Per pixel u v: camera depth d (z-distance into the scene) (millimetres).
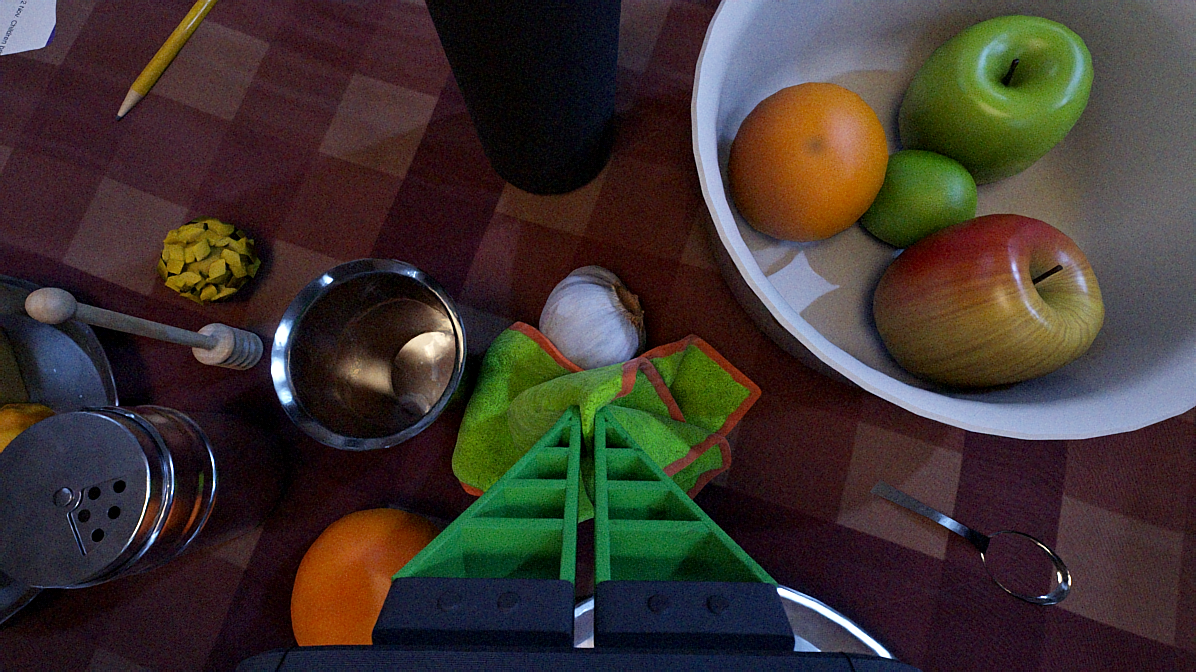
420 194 300
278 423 276
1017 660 252
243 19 320
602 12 184
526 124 226
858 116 232
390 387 274
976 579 256
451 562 130
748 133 248
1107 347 225
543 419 222
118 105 309
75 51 316
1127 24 238
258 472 245
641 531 131
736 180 257
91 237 295
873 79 304
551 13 168
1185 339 201
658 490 145
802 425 271
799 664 95
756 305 232
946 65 244
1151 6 229
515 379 258
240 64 315
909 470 264
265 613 259
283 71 315
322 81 314
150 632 258
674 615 109
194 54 316
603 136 267
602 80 221
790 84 299
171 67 314
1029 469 268
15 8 322
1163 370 194
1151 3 229
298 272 292
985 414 186
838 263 286
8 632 258
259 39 319
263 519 262
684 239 295
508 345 249
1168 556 257
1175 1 223
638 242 295
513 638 106
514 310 288
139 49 316
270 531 266
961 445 268
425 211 298
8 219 296
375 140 307
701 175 201
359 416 225
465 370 227
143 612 259
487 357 254
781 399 274
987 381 225
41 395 277
